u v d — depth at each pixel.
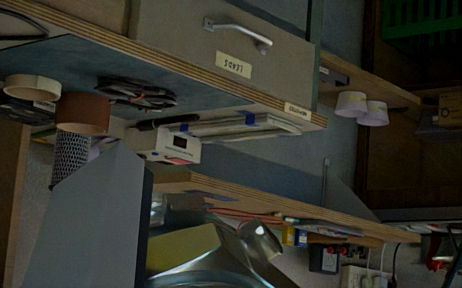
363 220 2.248
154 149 1.616
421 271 2.951
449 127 2.610
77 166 1.627
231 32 1.391
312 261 2.441
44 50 1.253
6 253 1.556
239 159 2.333
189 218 0.108
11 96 1.461
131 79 1.359
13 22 1.153
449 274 2.451
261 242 0.112
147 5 1.266
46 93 1.448
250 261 0.103
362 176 2.675
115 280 0.085
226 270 0.100
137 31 1.249
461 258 2.450
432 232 2.780
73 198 0.097
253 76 1.422
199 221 0.109
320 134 2.594
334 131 2.645
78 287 0.082
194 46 1.329
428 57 2.876
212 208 2.129
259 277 0.102
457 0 2.621
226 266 0.100
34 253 0.094
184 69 1.320
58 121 1.453
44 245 0.093
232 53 1.390
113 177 0.094
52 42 1.215
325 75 2.258
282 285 0.106
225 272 0.100
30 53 1.271
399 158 2.865
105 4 1.236
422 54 2.892
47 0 1.164
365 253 2.441
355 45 2.757
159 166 1.977
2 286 1.545
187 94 1.415
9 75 1.389
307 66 1.526
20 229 1.829
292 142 2.497
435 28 2.644
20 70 1.360
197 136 1.704
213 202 2.052
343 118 2.683
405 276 2.877
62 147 1.631
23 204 1.839
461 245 2.476
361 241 2.389
